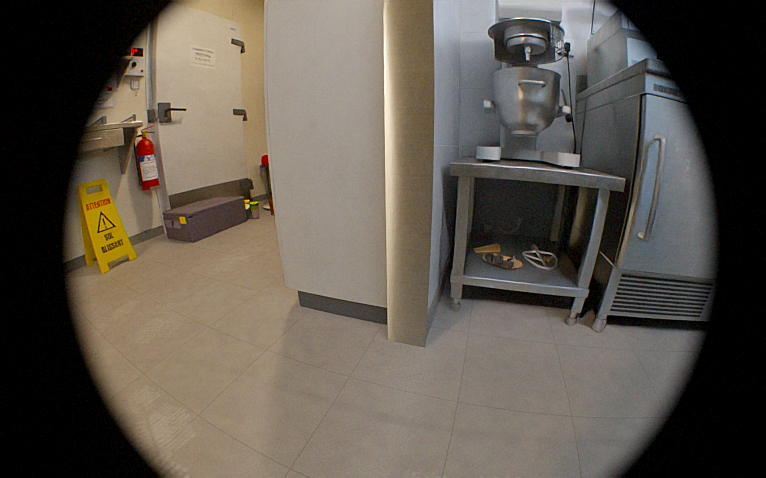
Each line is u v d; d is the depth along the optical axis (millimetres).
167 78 1707
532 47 792
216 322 938
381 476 460
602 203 736
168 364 701
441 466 478
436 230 877
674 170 549
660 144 519
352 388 691
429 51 562
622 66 651
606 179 678
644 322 854
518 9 672
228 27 2115
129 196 1689
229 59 2257
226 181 2563
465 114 1316
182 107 1923
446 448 518
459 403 636
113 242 1359
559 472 422
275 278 1296
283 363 768
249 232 2013
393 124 649
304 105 773
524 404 611
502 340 860
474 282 958
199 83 2020
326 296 1005
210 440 494
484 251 1169
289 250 976
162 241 1844
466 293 1158
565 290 859
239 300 1095
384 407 633
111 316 887
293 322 967
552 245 1242
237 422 556
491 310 1030
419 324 821
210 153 2318
